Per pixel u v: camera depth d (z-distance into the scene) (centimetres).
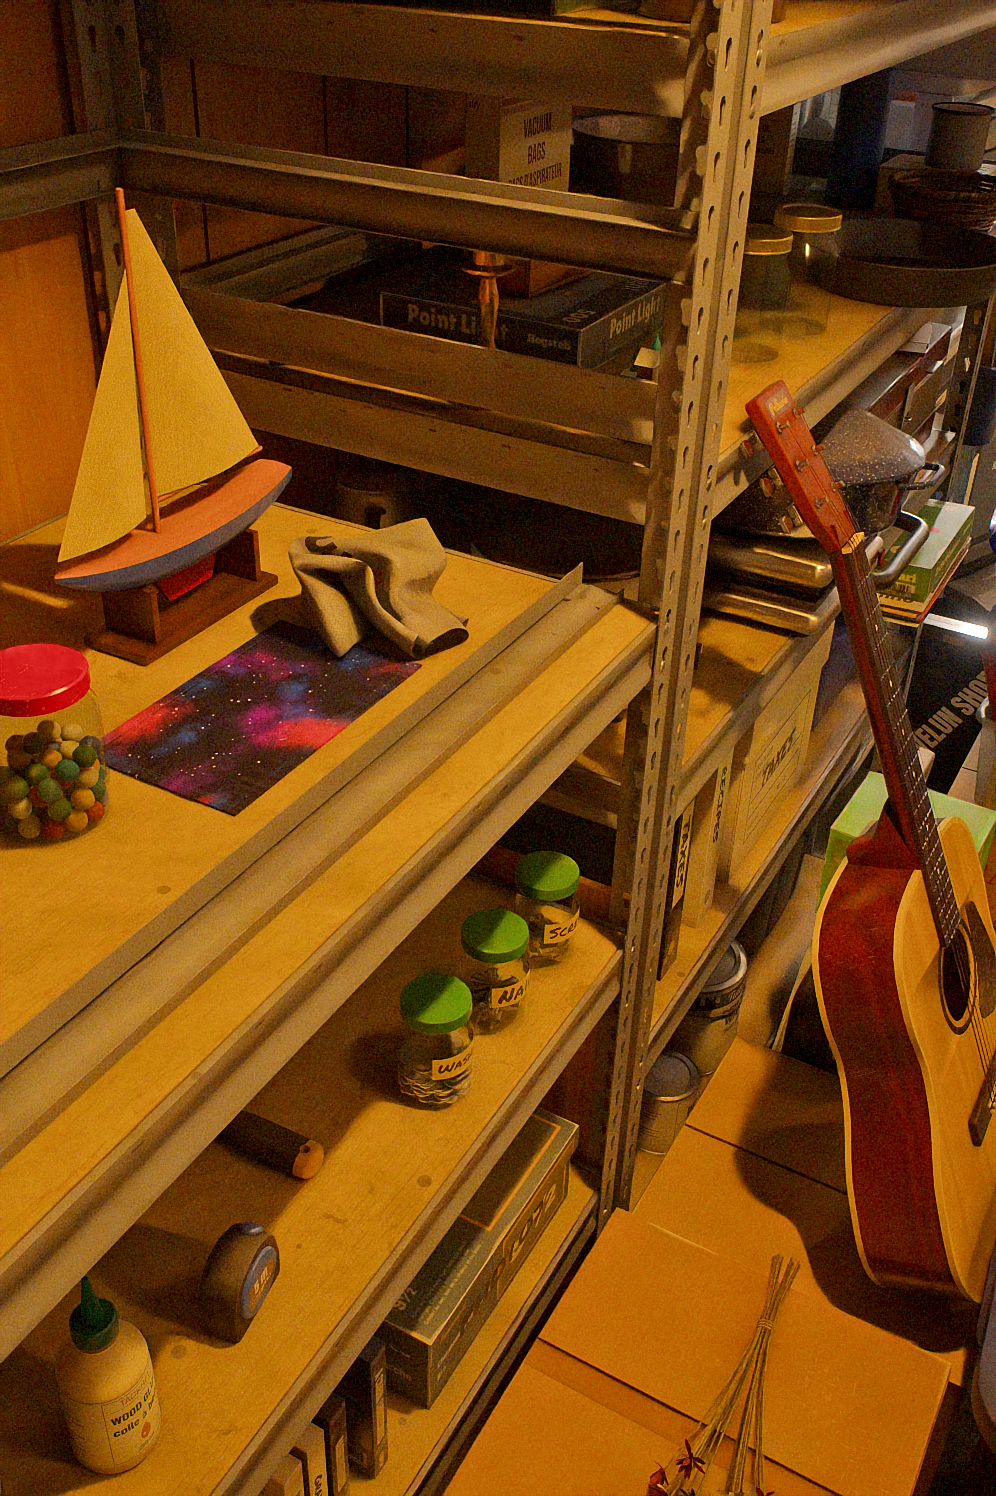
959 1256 146.2
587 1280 153.2
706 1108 183.5
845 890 146.7
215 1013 82.1
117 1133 74.4
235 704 110.2
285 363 138.9
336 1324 107.7
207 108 147.0
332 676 114.2
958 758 314.3
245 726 107.5
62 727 97.0
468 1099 127.1
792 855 254.3
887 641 140.0
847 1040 145.4
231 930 87.6
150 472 113.6
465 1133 123.8
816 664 197.1
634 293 151.4
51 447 141.6
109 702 110.6
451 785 102.2
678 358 117.5
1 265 129.6
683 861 167.0
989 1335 138.7
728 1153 177.2
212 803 99.0
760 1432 136.7
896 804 143.2
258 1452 99.9
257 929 87.8
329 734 106.9
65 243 135.5
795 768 207.6
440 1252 144.0
